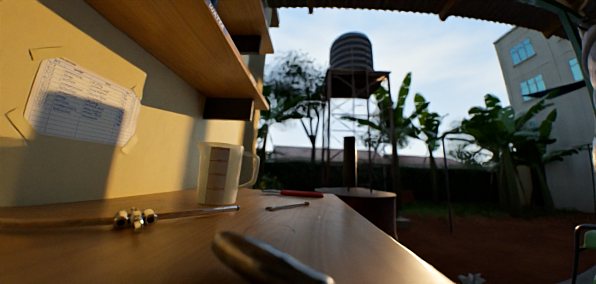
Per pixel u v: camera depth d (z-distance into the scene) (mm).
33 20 208
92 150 329
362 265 157
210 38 395
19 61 200
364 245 205
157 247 164
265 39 824
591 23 158
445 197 7486
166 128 533
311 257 170
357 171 7807
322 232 248
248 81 591
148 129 467
